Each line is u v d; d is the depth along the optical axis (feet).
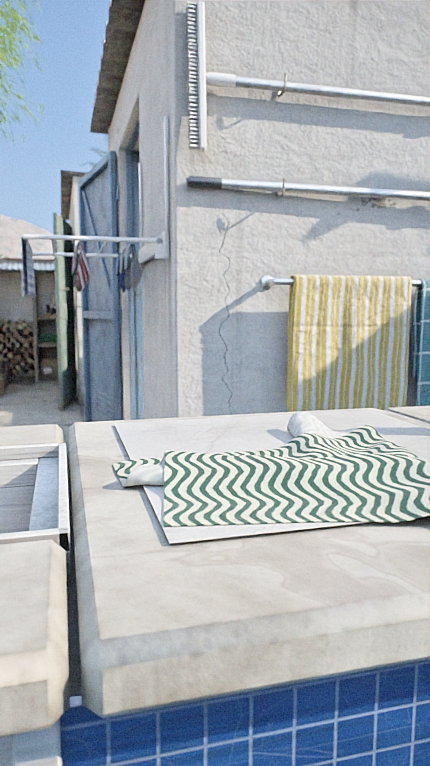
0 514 2.023
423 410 2.828
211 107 5.977
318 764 1.042
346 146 6.420
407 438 2.158
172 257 6.215
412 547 1.198
